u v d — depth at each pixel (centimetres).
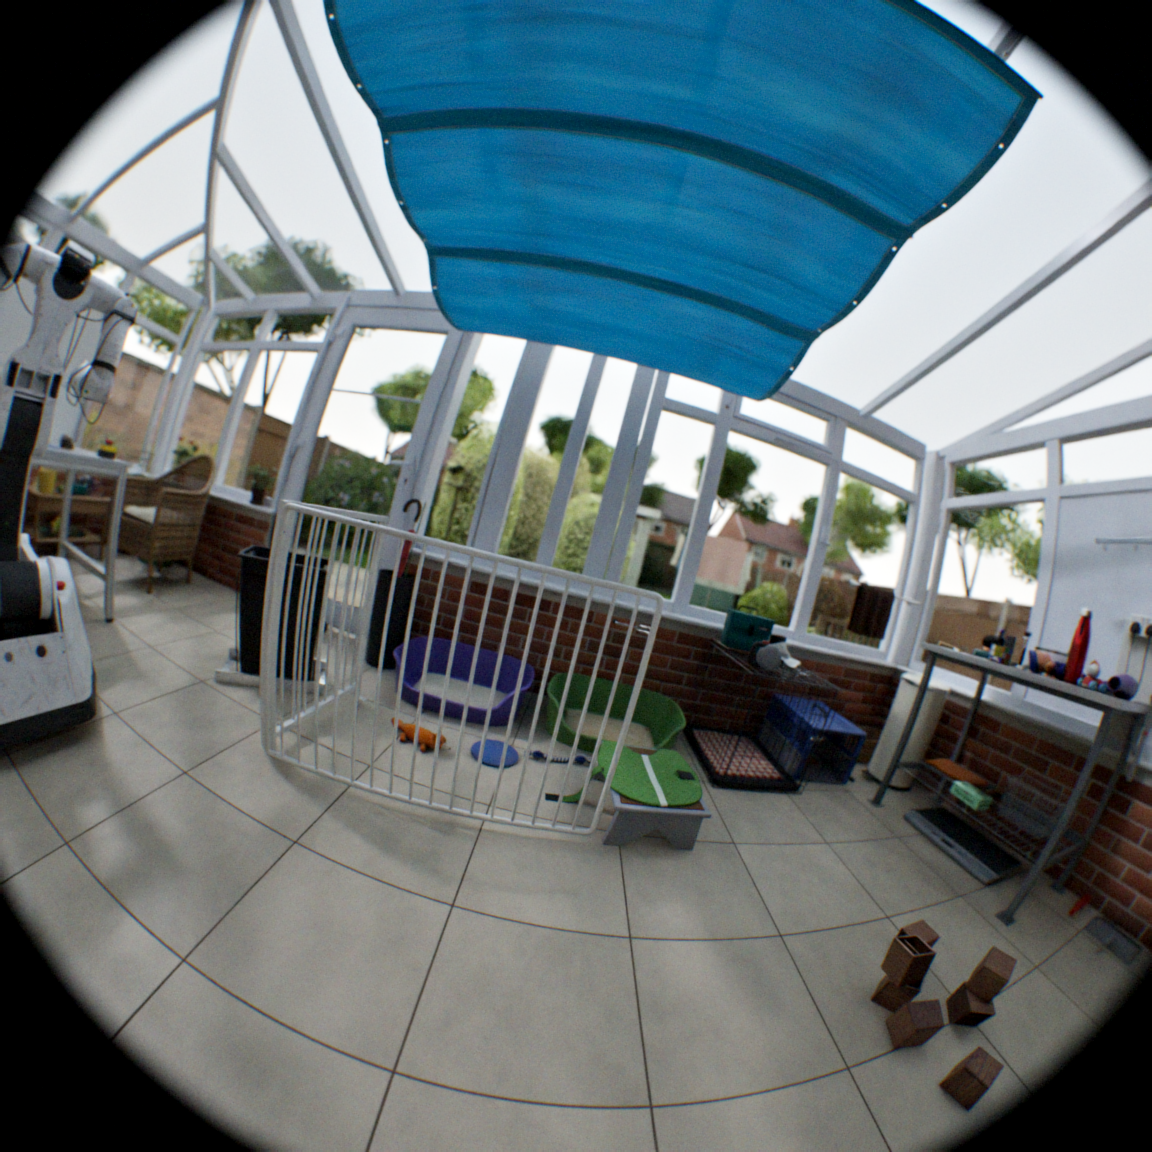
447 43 34.7
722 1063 32.0
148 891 26.0
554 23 31.7
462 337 197.5
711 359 155.4
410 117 59.2
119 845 28.7
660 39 34.1
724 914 73.4
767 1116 19.5
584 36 35.1
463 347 194.0
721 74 40.4
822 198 69.3
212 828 49.5
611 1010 43.9
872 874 88.0
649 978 52.6
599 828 103.8
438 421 195.8
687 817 98.6
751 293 115.0
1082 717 84.0
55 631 38.2
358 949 42.4
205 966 21.9
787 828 116.2
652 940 63.5
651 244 102.3
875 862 94.3
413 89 48.2
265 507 194.5
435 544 83.6
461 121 63.0
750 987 50.1
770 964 56.4
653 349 159.3
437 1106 18.5
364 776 94.1
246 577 106.3
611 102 55.4
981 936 49.4
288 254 149.5
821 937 63.6
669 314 137.8
